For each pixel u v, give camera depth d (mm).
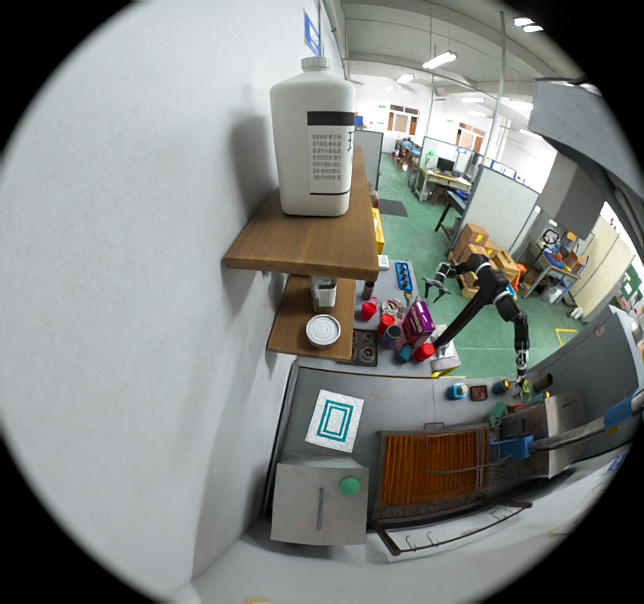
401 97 5611
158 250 154
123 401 109
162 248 159
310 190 286
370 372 903
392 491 539
